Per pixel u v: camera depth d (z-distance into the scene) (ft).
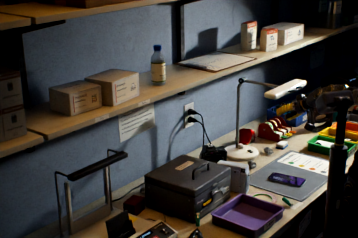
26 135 5.343
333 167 5.603
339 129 5.488
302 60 11.553
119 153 6.415
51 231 6.592
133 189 7.607
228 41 9.189
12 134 5.247
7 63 5.898
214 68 7.720
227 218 6.874
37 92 6.291
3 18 4.911
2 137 5.172
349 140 9.156
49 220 6.839
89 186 7.276
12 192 6.301
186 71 7.608
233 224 6.573
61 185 6.878
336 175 5.616
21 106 5.253
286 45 9.203
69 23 6.452
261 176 8.004
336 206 5.734
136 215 6.931
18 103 5.221
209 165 7.127
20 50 5.904
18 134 5.297
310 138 9.426
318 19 10.700
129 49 7.344
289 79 11.256
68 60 6.555
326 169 8.238
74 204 7.125
